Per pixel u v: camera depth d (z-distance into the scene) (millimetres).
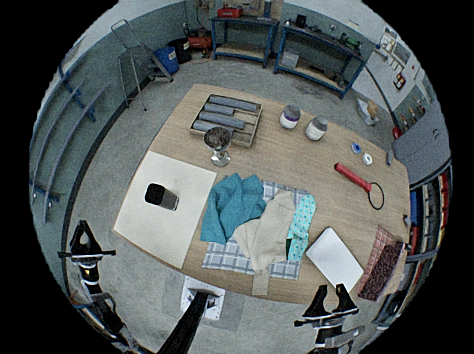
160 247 392
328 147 556
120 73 1211
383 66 2013
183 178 477
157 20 1207
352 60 1622
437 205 643
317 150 546
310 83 2012
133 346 123
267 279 375
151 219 421
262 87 1860
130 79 1503
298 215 447
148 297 902
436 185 741
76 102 823
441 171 515
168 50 1742
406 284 650
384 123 1896
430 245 518
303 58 2056
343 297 205
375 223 443
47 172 615
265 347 759
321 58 1903
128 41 1056
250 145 527
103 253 223
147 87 1836
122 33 863
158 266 1032
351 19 897
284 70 2098
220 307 585
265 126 572
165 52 1761
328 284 365
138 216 420
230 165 503
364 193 489
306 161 525
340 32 1266
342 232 432
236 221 422
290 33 1690
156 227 413
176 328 273
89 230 195
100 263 939
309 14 1215
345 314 169
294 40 1791
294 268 389
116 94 1395
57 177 802
